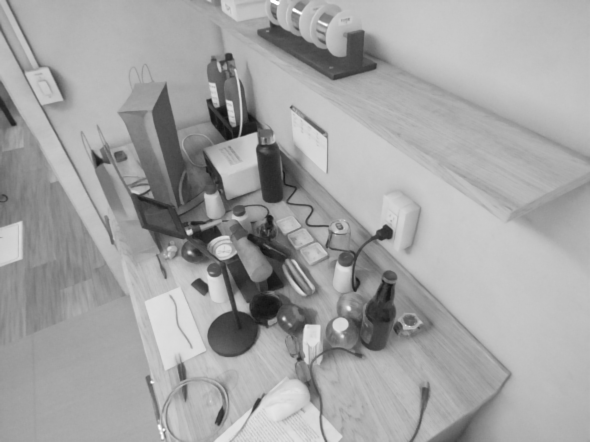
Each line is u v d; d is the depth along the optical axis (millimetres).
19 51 1300
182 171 1337
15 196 2908
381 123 576
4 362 1888
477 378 824
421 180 793
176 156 1269
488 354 790
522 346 708
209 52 1605
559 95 493
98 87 1480
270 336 922
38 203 2831
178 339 924
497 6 523
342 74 702
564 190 460
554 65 486
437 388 812
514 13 507
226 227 1066
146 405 1701
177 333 936
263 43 875
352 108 623
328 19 698
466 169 480
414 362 857
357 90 666
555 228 565
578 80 468
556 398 680
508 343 738
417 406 787
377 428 760
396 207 831
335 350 887
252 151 1324
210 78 1552
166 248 1159
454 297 835
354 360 867
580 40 451
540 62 500
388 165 877
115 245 1934
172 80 1598
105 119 1560
